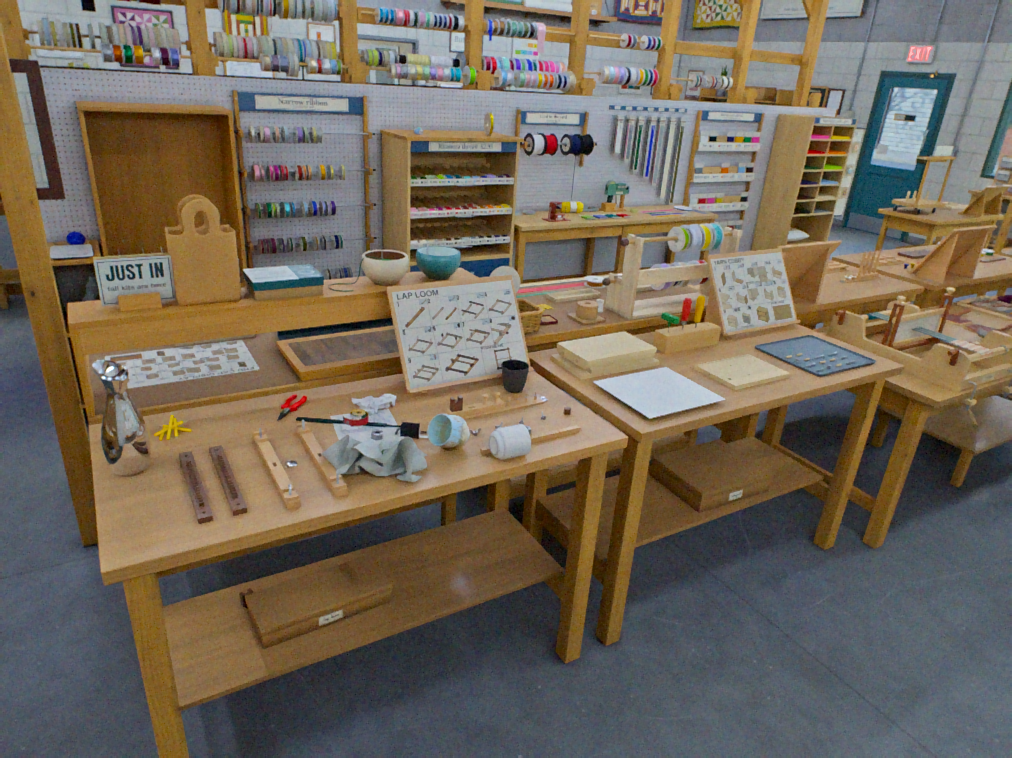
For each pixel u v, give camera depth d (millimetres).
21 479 3043
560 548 2842
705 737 2065
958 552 2993
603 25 11173
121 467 1595
